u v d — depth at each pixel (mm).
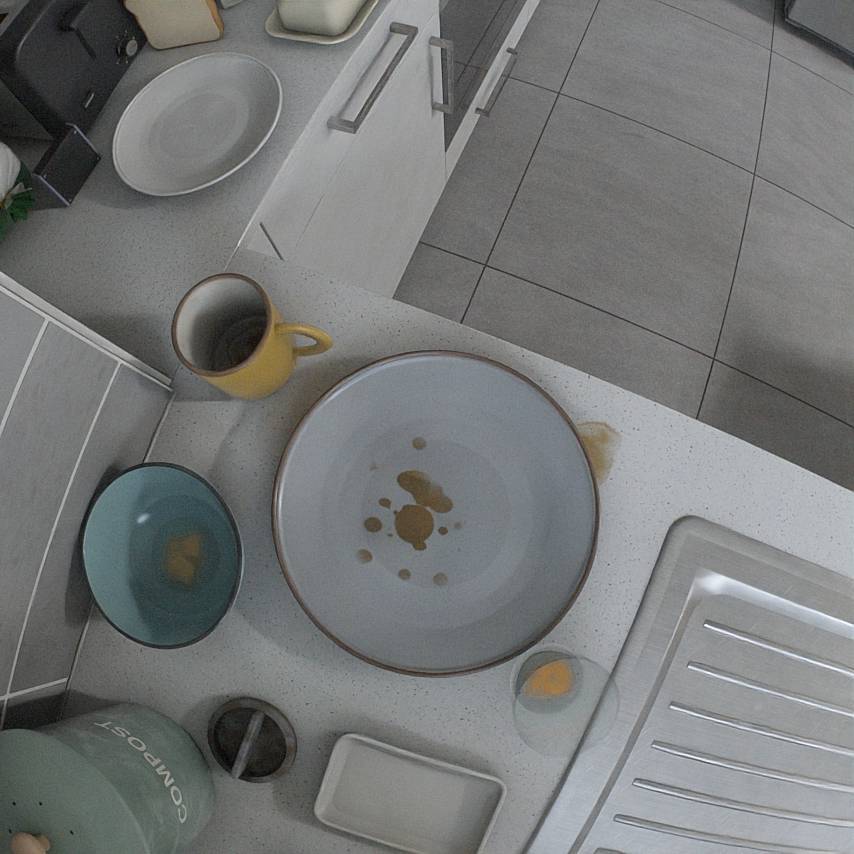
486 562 512
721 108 1580
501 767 487
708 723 491
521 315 1481
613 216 1521
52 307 360
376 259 1122
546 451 520
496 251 1513
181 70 608
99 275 584
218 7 650
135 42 594
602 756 483
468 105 1281
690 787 480
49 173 544
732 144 1556
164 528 525
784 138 1559
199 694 507
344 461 530
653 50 1626
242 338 555
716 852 464
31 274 590
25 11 446
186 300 471
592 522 498
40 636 445
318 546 514
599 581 513
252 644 514
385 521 521
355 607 504
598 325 1470
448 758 491
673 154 1552
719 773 481
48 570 437
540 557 509
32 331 339
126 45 583
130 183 575
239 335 556
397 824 475
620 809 480
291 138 602
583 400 541
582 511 504
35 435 377
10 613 395
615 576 513
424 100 987
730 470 525
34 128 584
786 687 492
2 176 532
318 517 520
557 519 511
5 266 594
